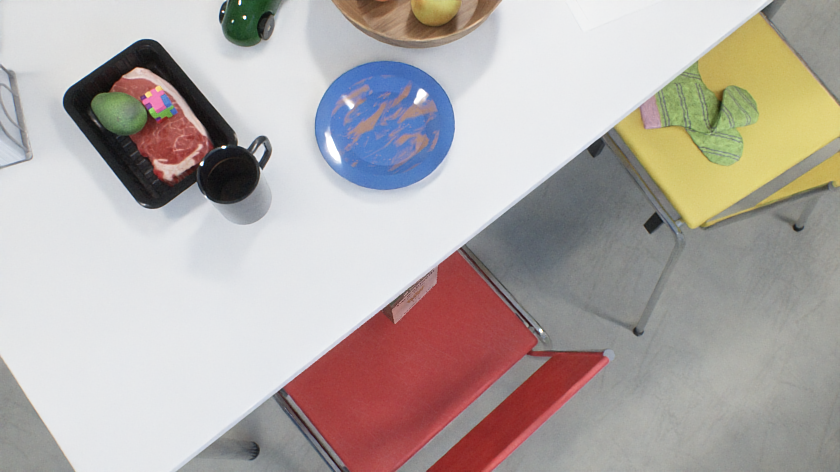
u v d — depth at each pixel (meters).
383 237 1.032
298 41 1.118
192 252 1.028
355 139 1.068
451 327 1.295
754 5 1.132
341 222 1.039
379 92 1.088
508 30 1.122
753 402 1.694
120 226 1.038
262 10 1.079
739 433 1.675
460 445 1.067
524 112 1.084
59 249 1.030
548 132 1.075
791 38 1.952
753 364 1.717
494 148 1.068
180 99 1.064
